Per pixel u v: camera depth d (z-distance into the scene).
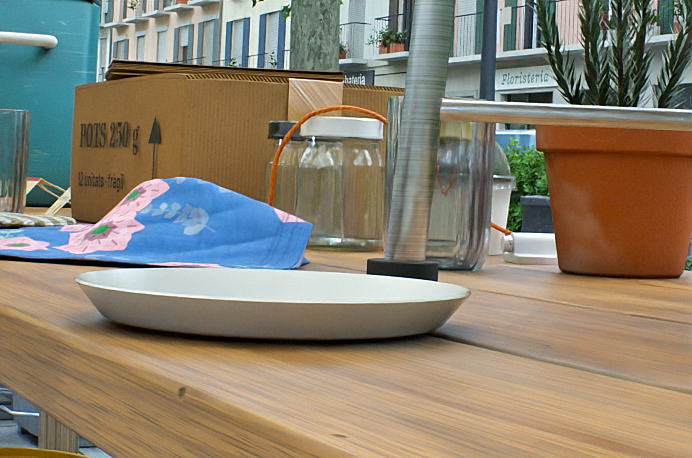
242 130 1.152
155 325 0.439
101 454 4.192
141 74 1.257
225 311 0.425
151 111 1.185
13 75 1.743
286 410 0.313
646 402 0.345
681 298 0.687
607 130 0.816
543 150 0.854
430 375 0.380
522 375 0.387
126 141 1.228
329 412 0.313
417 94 0.660
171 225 0.809
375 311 0.435
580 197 0.834
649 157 0.820
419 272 0.657
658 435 0.298
